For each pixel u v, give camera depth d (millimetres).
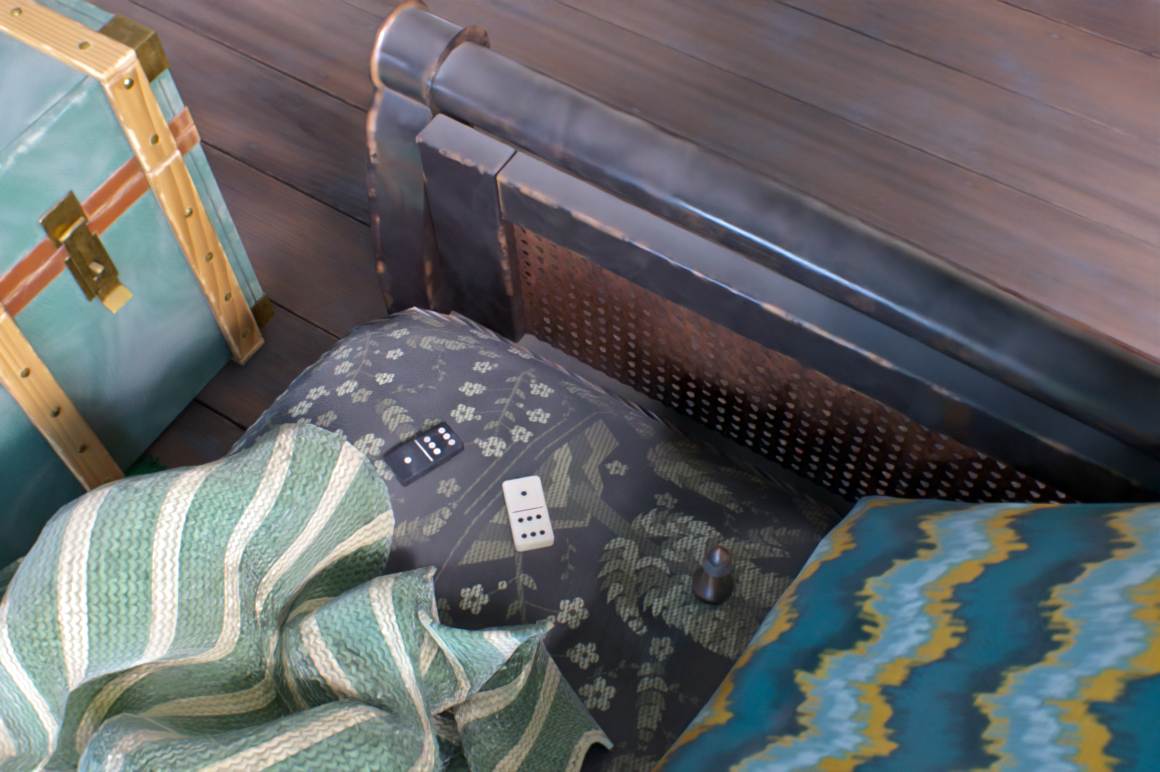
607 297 902
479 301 986
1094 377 700
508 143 1646
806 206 767
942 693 588
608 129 808
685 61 1712
